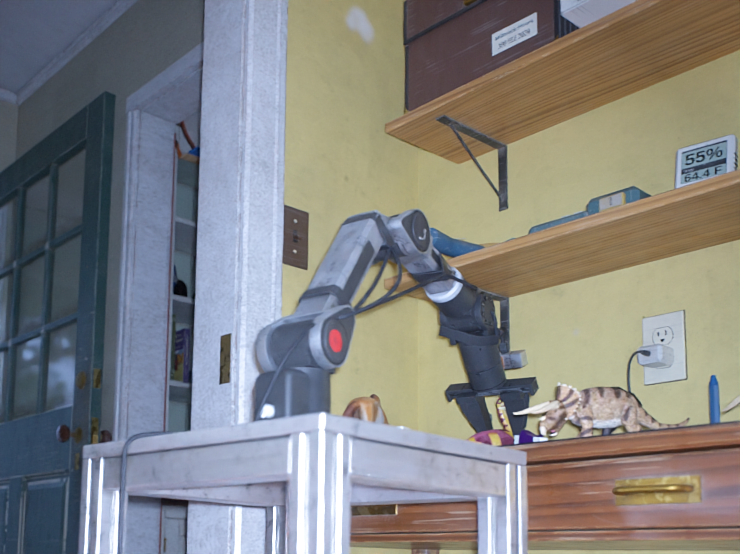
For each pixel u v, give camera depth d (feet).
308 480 2.728
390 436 2.898
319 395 3.456
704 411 4.761
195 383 5.626
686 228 4.568
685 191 4.205
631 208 4.409
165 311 9.788
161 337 9.703
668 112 5.085
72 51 11.222
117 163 10.111
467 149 5.712
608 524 3.564
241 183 5.492
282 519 4.166
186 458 3.129
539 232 4.808
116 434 9.389
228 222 5.523
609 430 4.119
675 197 4.240
